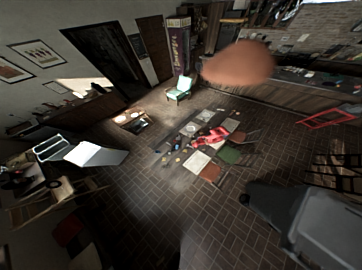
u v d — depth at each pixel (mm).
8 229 1074
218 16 3139
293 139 2264
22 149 2078
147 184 1895
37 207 1377
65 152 1646
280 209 1003
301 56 3054
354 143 2120
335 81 2127
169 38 3091
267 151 2134
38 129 2047
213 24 3370
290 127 2464
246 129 2511
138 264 1321
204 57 2844
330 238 708
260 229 1444
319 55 2999
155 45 2977
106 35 2886
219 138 1192
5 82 1626
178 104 3133
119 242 1455
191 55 3873
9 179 1481
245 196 1579
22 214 1234
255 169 1934
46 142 1707
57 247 1158
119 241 1461
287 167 1919
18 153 1944
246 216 1537
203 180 1876
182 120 2293
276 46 3420
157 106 3284
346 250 673
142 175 2000
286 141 2246
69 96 2326
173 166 1400
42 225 1248
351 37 2564
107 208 1709
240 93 3194
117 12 1997
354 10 2274
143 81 3686
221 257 1312
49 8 1485
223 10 2993
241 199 1595
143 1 2161
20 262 944
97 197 1817
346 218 741
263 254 1305
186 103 3283
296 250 702
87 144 1633
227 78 404
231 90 3364
